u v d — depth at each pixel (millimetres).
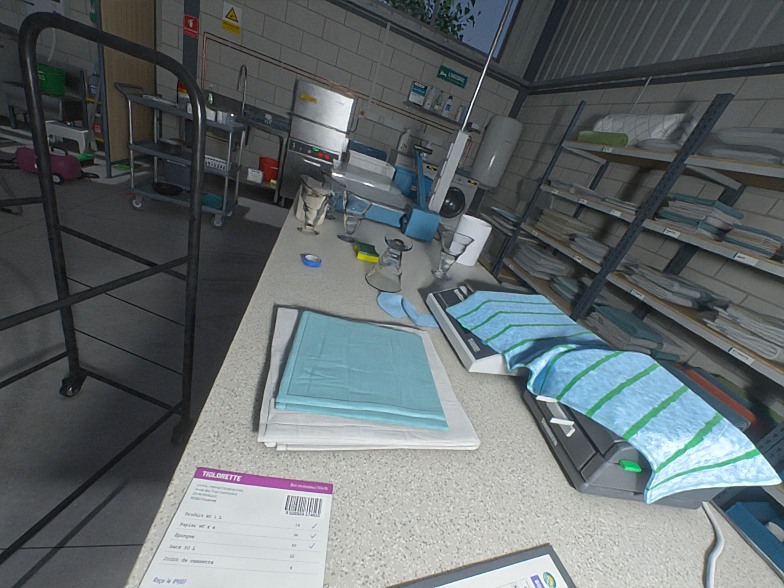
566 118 3862
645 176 2784
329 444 413
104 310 1696
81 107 3815
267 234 3280
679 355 2198
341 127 3847
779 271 1453
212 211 2892
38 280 1732
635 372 553
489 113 4744
